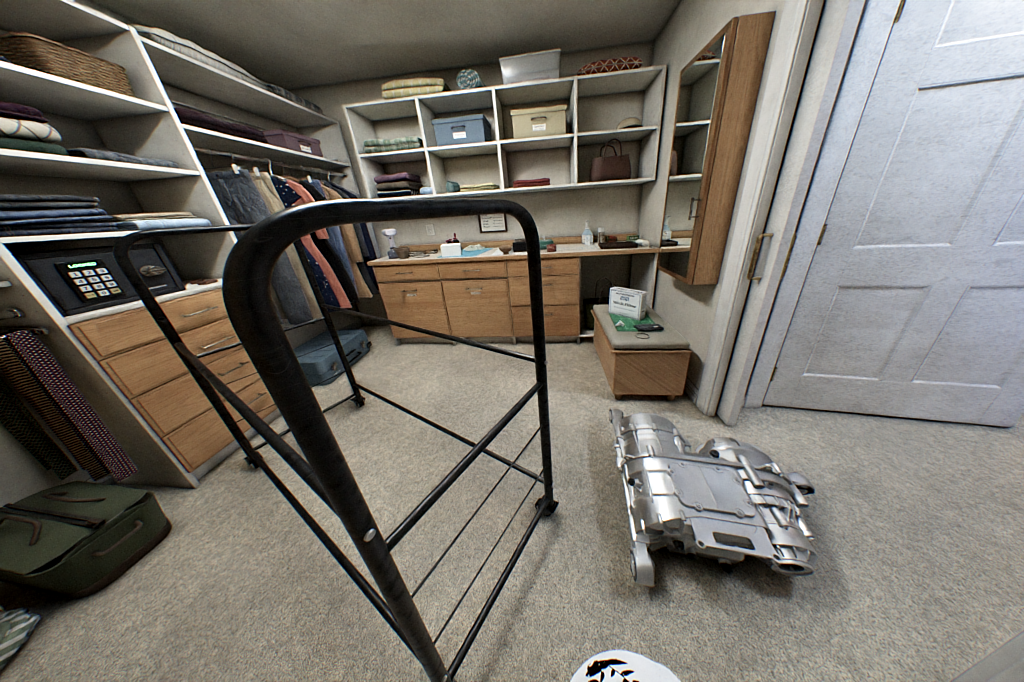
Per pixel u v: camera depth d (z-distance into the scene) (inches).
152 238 54.78
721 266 48.46
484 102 76.93
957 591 29.13
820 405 53.61
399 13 56.01
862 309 45.55
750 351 45.22
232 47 63.03
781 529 30.18
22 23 38.89
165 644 29.07
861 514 36.60
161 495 45.77
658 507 31.91
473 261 79.12
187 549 37.69
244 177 55.10
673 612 28.97
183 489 46.59
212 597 32.57
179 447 44.26
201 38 59.46
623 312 66.59
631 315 65.17
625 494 41.10
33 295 32.68
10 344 33.00
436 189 81.57
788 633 27.08
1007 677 18.95
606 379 68.69
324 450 11.41
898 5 32.11
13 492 39.56
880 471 41.99
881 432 48.69
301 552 36.48
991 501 37.11
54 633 30.44
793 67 33.12
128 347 39.38
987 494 37.97
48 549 31.48
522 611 29.76
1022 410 46.04
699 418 54.49
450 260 78.88
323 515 40.94
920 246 40.63
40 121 35.54
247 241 8.70
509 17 59.24
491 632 28.41
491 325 86.85
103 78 40.33
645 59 73.22
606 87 72.42
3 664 27.87
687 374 62.26
